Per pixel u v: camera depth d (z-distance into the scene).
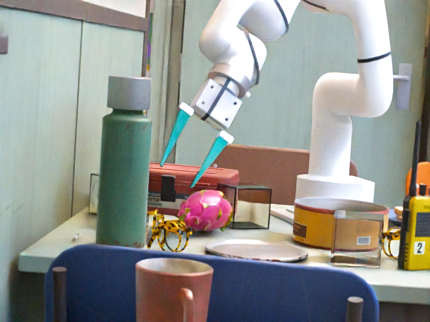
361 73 2.006
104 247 1.237
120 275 1.241
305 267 1.202
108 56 2.345
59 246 1.693
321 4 2.029
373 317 1.201
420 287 1.575
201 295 1.027
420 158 3.946
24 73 1.631
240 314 1.227
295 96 3.753
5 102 1.536
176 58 3.795
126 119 1.676
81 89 2.060
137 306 1.039
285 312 1.217
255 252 1.724
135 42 2.714
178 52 3.792
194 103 1.880
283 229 2.021
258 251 1.735
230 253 1.707
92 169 2.257
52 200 1.894
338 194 2.089
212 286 1.225
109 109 2.409
